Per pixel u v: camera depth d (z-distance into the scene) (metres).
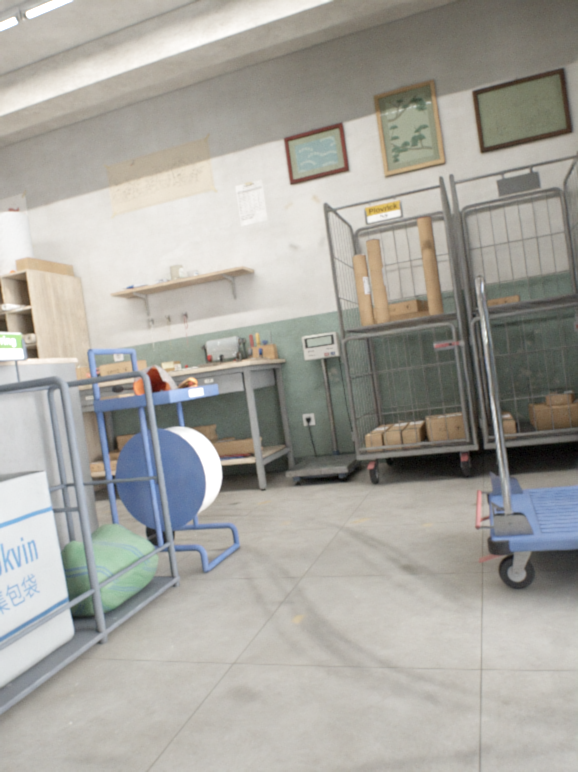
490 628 1.488
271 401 4.396
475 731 1.090
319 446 4.305
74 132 4.761
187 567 2.357
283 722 1.207
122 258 4.705
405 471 3.733
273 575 2.122
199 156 4.435
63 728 1.292
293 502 3.286
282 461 4.396
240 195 4.356
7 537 1.553
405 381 4.079
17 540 1.581
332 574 2.048
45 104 3.881
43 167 4.878
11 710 1.400
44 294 4.409
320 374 4.264
